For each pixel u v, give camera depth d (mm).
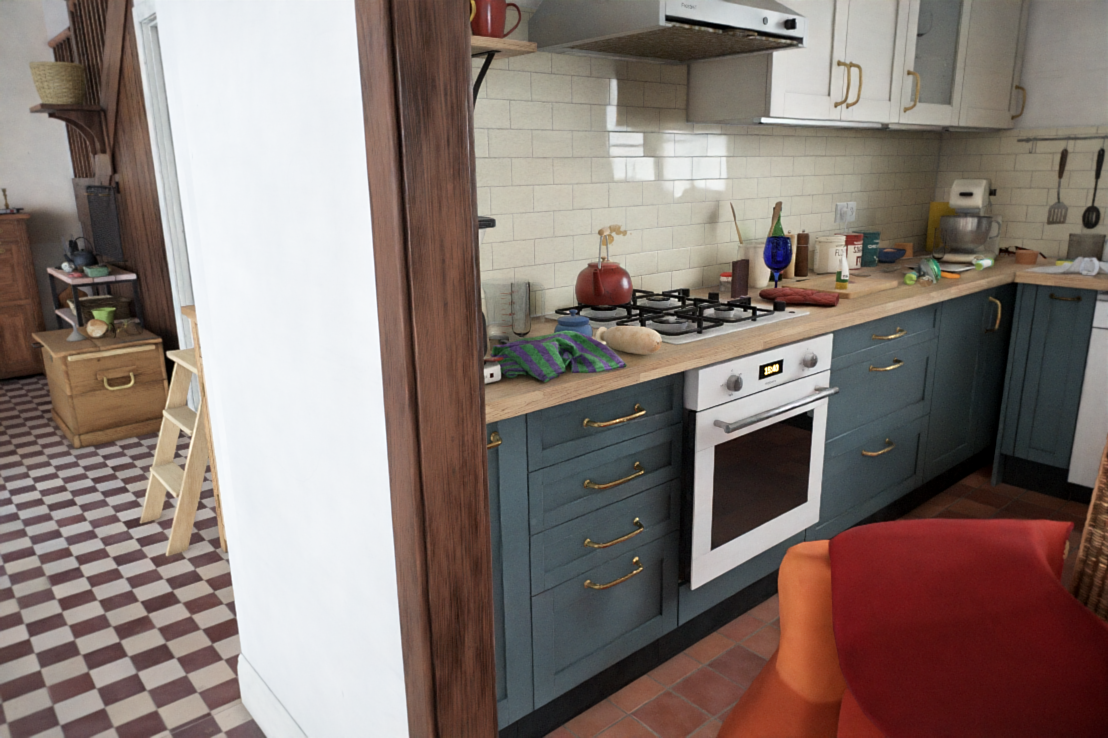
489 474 1546
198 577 2646
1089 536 1305
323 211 1174
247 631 1919
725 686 2052
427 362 1050
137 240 4522
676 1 1771
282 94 1212
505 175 2124
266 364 1480
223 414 1750
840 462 2478
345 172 1098
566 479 1691
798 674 1189
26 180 5439
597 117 2301
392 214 987
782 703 1210
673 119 2513
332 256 1178
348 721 1485
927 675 1114
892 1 2657
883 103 2726
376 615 1292
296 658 1660
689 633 2212
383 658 1302
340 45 1044
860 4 2520
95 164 4946
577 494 1722
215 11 1361
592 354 1717
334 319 1212
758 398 2031
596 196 2356
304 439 1399
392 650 1268
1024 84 3443
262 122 1290
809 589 1166
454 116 1008
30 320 5191
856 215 3364
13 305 5115
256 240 1406
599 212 2376
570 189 2284
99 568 2717
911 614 1153
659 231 2567
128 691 2069
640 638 1958
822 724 1201
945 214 3682
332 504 1353
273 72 1222
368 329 1130
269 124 1270
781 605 1221
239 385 1627
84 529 3017
